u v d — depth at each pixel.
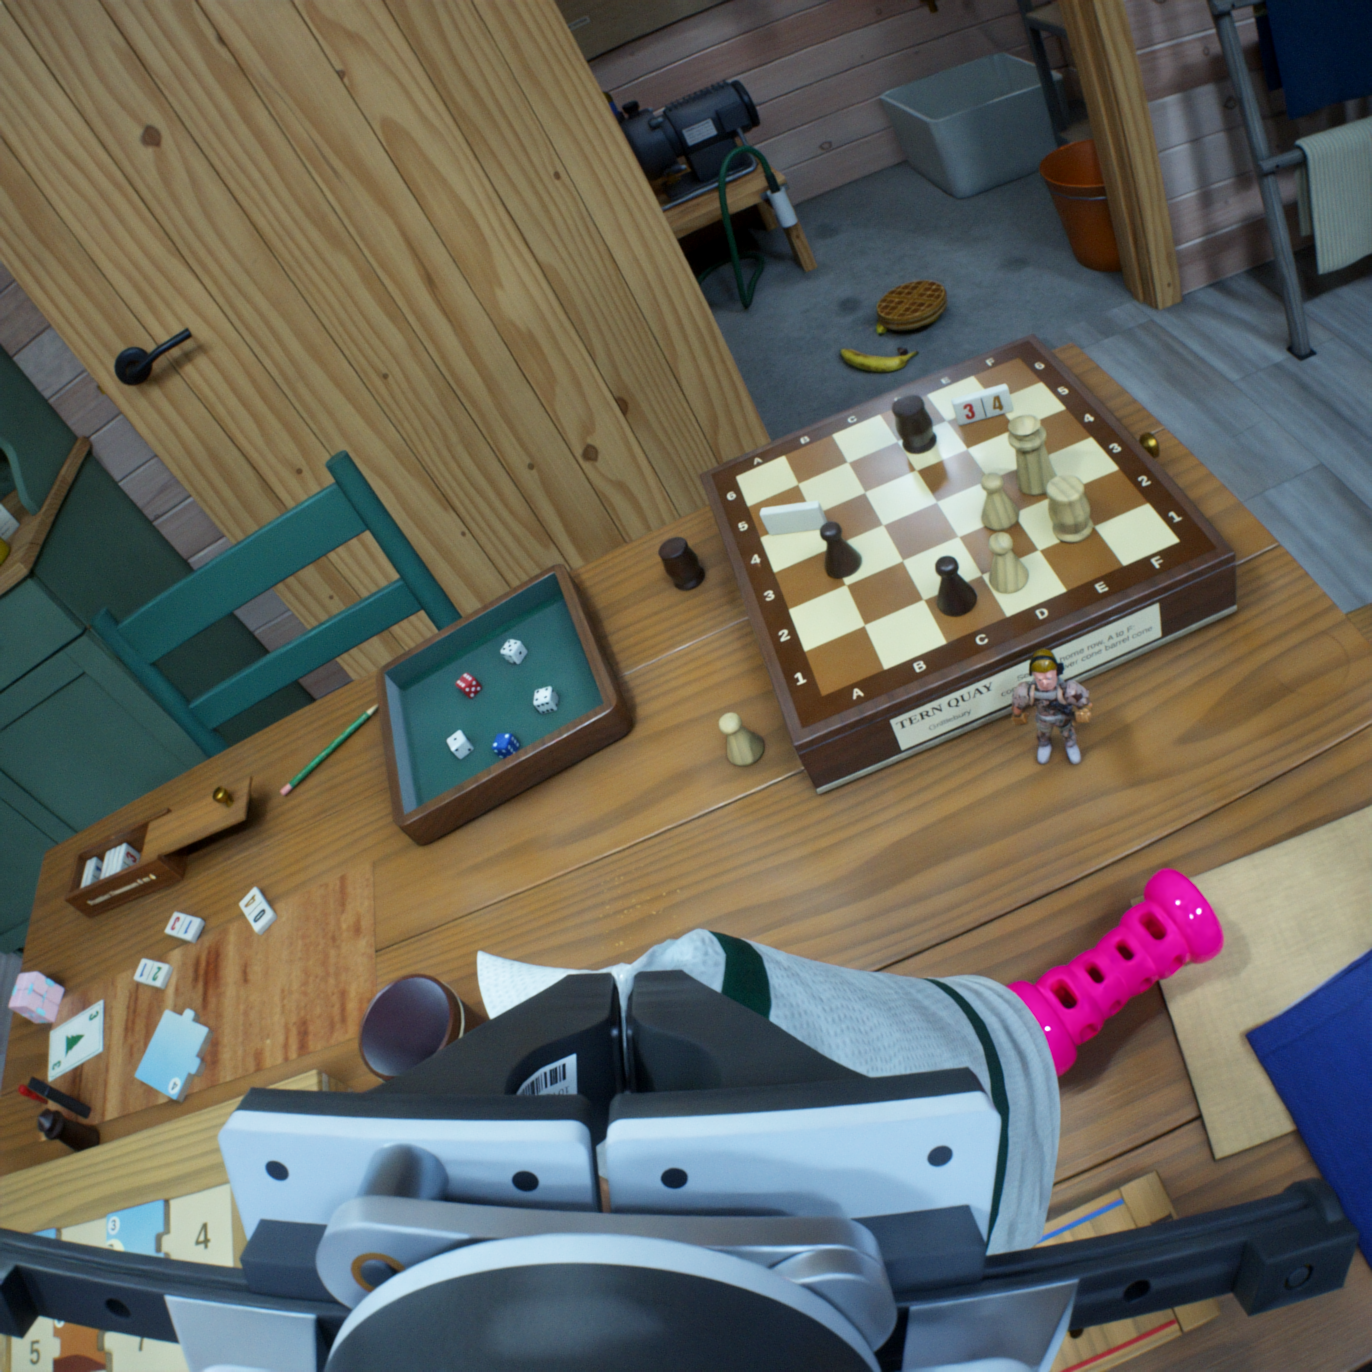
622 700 0.835
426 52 1.362
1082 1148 0.495
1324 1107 0.435
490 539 1.936
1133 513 0.675
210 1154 0.666
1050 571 0.675
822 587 0.755
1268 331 1.866
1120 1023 0.530
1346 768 0.554
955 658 0.664
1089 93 1.770
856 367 2.318
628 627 0.913
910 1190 0.104
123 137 1.245
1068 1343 0.413
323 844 0.901
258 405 1.599
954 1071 0.112
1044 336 2.143
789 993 0.206
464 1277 0.075
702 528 0.959
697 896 0.708
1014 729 0.685
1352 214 1.588
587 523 2.001
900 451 0.817
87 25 1.115
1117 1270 0.096
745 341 2.617
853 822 0.693
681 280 1.775
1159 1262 0.096
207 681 1.947
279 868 0.906
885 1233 0.101
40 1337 0.615
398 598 1.127
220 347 1.513
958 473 0.773
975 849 0.641
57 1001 0.919
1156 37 1.604
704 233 3.089
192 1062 0.785
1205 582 0.632
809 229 2.919
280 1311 0.096
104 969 0.926
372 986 0.772
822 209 2.981
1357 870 0.509
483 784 0.816
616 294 1.744
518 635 0.957
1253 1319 0.394
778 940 0.660
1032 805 0.643
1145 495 0.680
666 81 2.714
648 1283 0.074
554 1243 0.078
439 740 0.910
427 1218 0.087
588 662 0.893
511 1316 0.069
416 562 1.102
